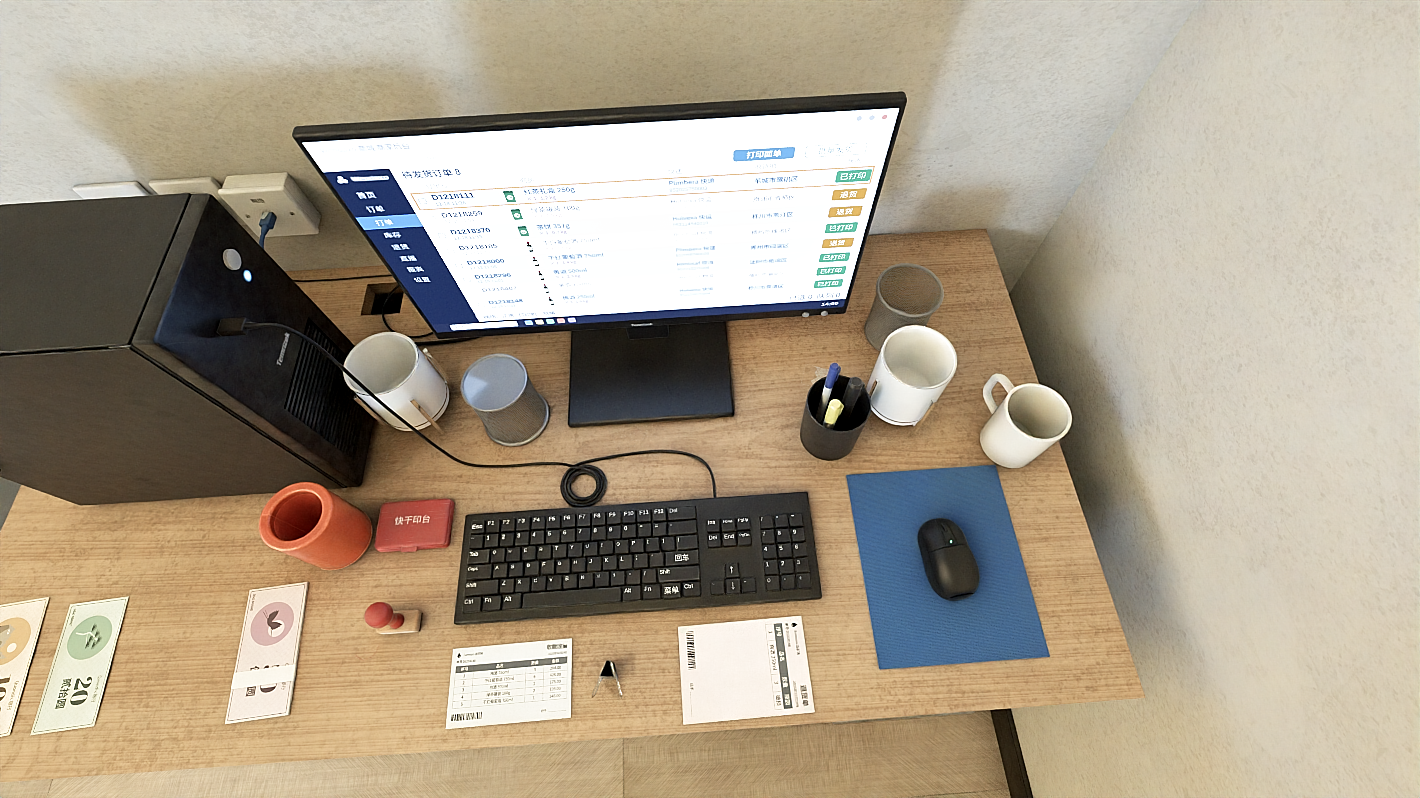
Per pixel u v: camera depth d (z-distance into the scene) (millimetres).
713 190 642
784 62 762
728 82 781
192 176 850
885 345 792
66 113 757
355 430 840
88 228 588
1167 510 832
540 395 905
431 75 747
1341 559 605
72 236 583
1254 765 720
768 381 917
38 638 769
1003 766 1347
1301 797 663
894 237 1035
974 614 765
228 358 615
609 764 1358
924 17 724
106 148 803
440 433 878
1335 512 608
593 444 876
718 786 1337
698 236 699
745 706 726
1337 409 600
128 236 582
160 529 829
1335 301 595
